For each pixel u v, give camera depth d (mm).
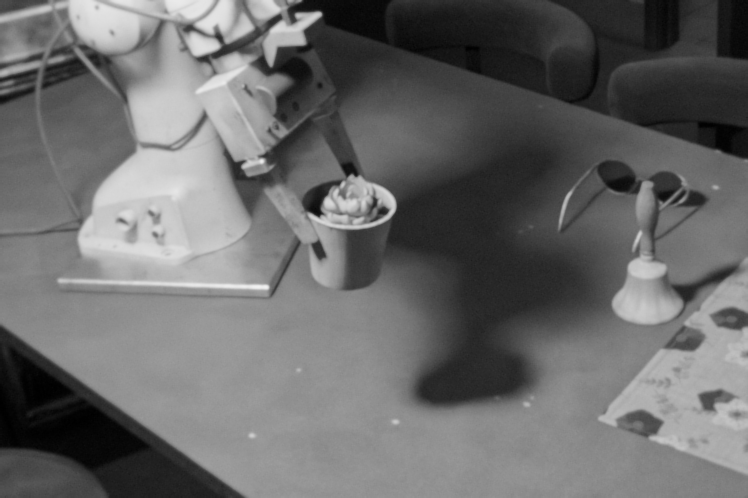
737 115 2284
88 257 1769
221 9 1235
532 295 1648
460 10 2657
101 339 1627
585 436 1405
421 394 1488
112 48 1575
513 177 1920
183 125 1690
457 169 1954
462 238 1780
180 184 1720
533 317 1606
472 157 1984
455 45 2697
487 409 1456
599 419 1426
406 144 2037
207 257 1748
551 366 1517
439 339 1579
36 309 1697
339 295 1677
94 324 1657
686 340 1540
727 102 2282
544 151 1985
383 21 5379
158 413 1490
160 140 1698
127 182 1747
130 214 1744
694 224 1771
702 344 1531
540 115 2094
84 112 2223
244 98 1252
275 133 1274
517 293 1654
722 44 3648
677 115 2314
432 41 2681
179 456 1437
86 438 3147
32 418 3125
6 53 2785
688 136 4305
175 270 1725
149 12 1249
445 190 1900
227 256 1747
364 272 1336
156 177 1725
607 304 1619
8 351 3027
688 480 1335
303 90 1306
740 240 1728
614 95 2311
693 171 1900
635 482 1338
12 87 2820
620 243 1741
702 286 1640
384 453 1403
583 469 1360
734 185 1856
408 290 1677
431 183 1921
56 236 1859
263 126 1264
